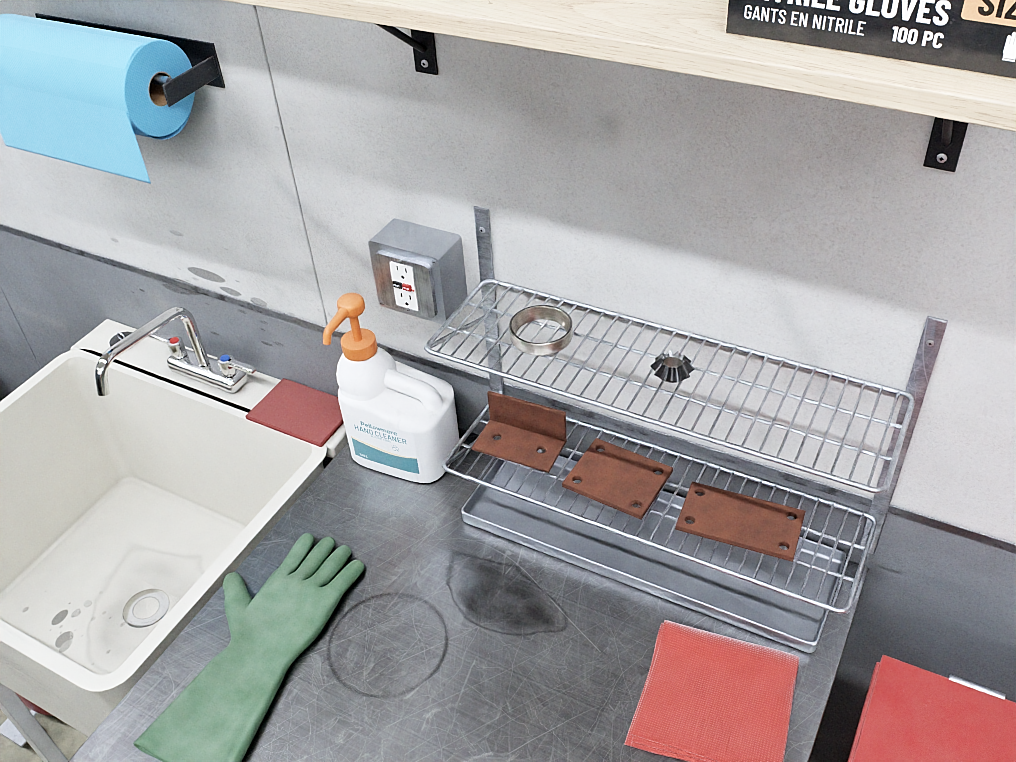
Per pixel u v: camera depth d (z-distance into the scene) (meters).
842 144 0.880
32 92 1.187
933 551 1.138
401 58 1.058
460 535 1.279
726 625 1.154
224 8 1.135
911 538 1.141
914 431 1.042
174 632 1.250
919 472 1.074
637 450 1.277
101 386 1.381
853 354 1.018
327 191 1.249
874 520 1.135
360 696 1.108
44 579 1.668
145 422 1.684
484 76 1.021
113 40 1.131
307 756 1.056
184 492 1.774
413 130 1.115
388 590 1.219
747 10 0.681
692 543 1.245
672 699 1.078
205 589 1.270
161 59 1.143
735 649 1.112
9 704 1.702
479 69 1.019
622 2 0.755
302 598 1.193
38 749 1.799
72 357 1.655
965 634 1.198
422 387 1.287
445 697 1.102
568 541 1.259
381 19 0.790
